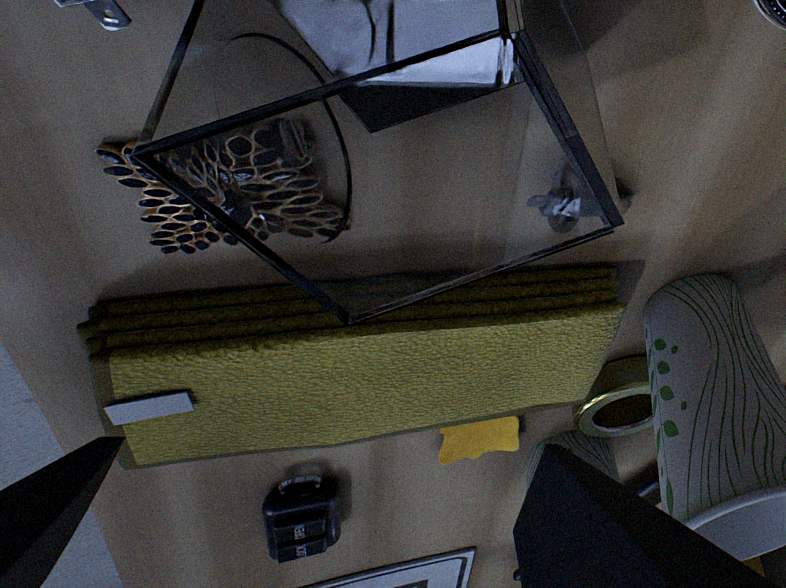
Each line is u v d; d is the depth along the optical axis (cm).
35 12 19.9
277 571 48.1
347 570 51.3
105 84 21.7
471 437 41.9
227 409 29.9
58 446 184.5
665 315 35.8
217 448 31.8
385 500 45.6
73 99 21.8
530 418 43.2
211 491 39.2
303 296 29.4
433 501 47.5
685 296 36.0
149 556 41.8
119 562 41.1
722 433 30.7
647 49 25.7
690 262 36.1
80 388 30.8
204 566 44.6
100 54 21.0
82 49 20.8
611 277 34.2
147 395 28.0
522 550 7.7
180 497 38.7
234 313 28.2
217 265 27.9
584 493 7.1
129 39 20.9
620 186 30.7
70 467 5.7
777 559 76.2
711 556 6.5
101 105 22.1
